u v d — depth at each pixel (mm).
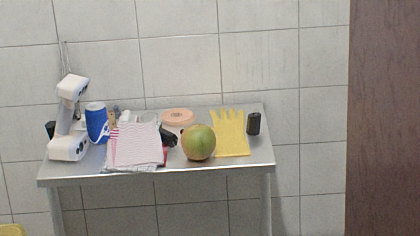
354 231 1034
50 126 2117
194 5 2229
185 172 1994
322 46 2295
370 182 908
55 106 2357
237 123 2217
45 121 2378
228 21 2253
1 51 2274
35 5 2216
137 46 2280
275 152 2448
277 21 2257
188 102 2363
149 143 2104
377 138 854
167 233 2572
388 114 794
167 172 1992
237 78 2333
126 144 2110
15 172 2454
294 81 2342
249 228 2572
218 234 2579
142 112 2350
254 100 2367
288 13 2247
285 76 2334
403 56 719
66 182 1997
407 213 741
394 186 788
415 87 684
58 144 2048
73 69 2306
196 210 2535
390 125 788
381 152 838
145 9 2230
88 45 2274
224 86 2343
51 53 2281
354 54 956
